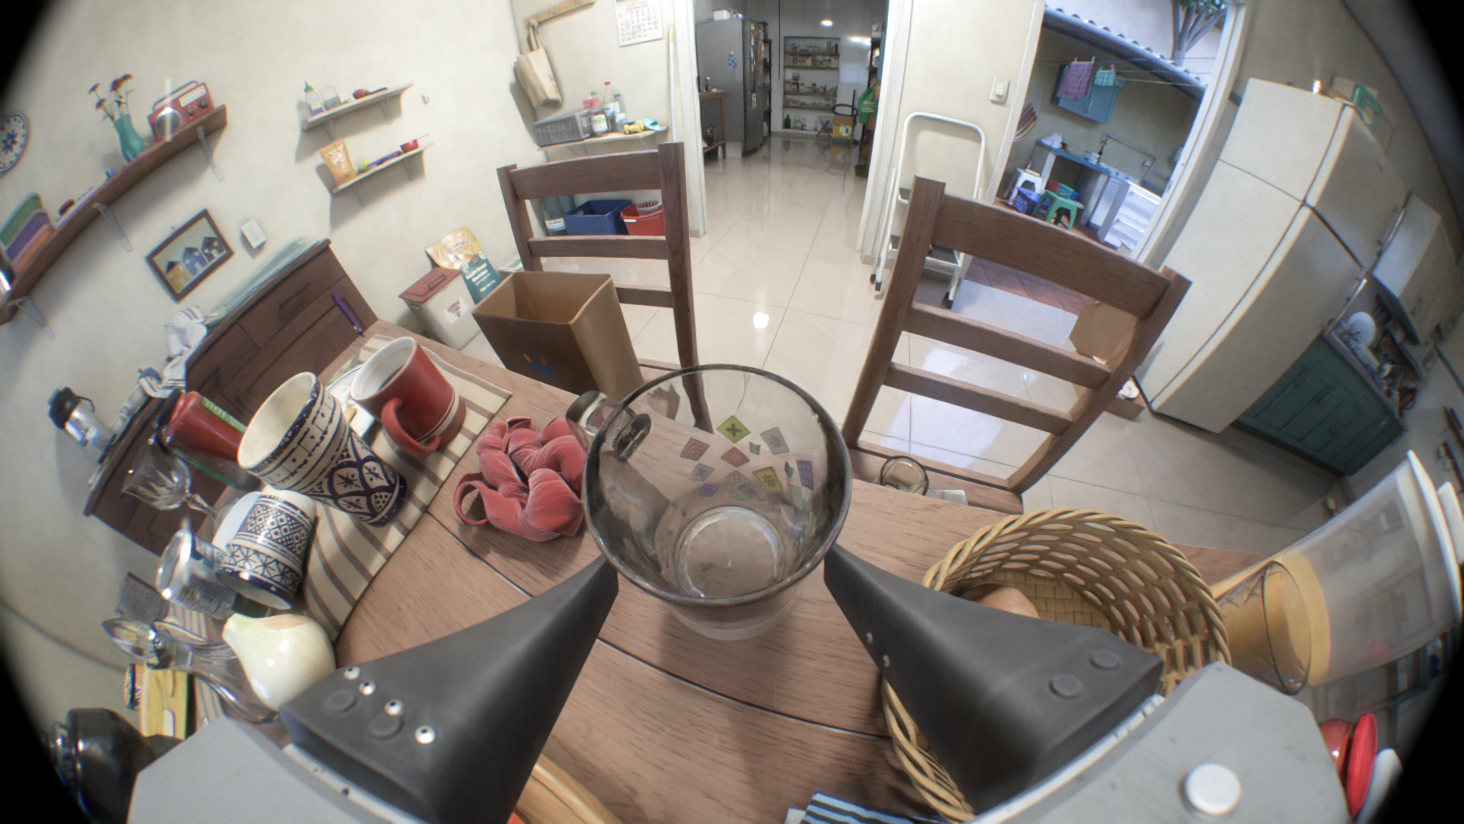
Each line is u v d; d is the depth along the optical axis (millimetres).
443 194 1459
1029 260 298
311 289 735
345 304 891
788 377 1319
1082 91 1475
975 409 446
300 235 794
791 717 138
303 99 558
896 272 373
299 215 761
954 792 70
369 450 195
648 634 173
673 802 103
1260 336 472
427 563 191
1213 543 542
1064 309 1639
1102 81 1349
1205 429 883
